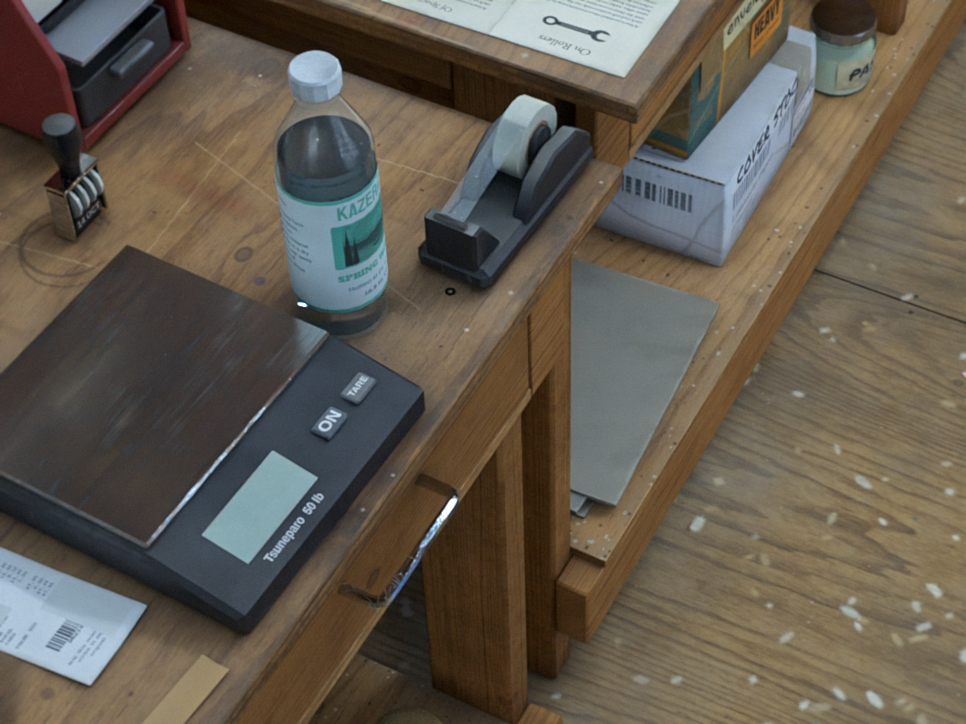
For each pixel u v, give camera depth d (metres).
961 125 2.679
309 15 1.578
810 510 2.266
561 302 1.479
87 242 1.365
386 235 1.361
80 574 1.183
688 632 2.163
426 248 1.322
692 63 1.663
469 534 1.709
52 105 1.383
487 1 1.458
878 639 2.150
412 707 1.847
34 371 1.234
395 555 1.354
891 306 2.467
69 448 1.193
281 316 1.259
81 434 1.200
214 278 1.339
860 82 2.412
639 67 1.407
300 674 1.275
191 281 1.281
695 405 2.112
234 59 1.486
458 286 1.328
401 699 1.932
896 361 2.408
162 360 1.237
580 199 1.379
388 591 1.277
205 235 1.366
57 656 1.143
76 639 1.151
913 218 2.566
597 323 2.163
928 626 2.159
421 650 2.158
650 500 2.059
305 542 1.170
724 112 2.207
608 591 2.036
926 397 2.370
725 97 2.187
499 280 1.330
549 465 1.847
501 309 1.313
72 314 1.265
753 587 2.199
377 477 1.224
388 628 2.177
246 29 1.694
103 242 1.364
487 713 1.920
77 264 1.351
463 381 1.273
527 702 1.939
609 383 2.106
